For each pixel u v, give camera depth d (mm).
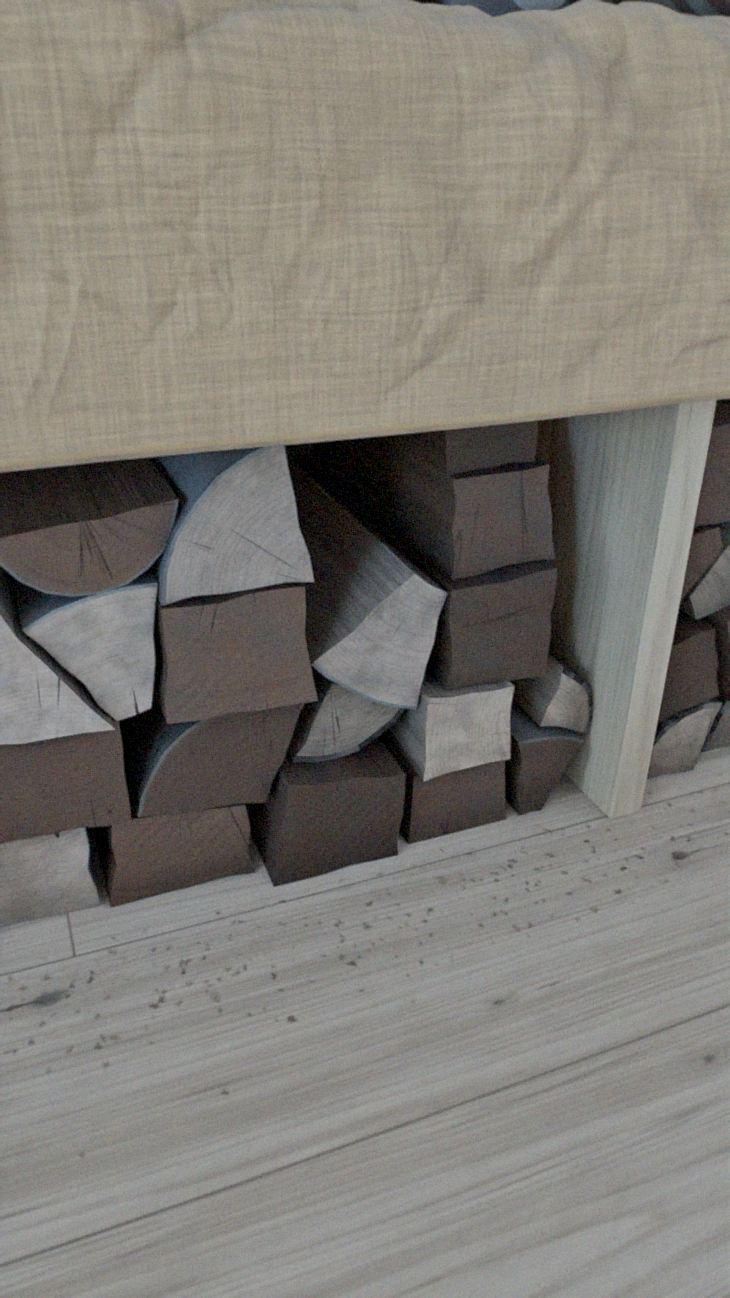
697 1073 553
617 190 460
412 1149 508
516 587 657
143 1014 585
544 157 438
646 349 508
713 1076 551
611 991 607
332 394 463
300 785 654
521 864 714
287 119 401
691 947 641
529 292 469
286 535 573
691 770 825
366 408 473
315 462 891
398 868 708
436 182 434
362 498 792
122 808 628
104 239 397
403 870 706
